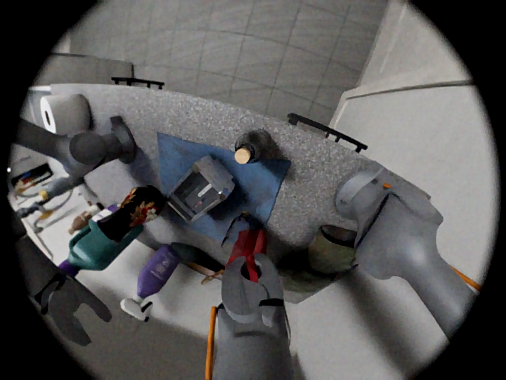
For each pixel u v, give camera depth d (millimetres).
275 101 909
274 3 565
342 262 251
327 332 308
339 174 220
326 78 759
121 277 407
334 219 267
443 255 140
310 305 444
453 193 149
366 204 177
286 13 591
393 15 375
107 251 318
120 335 268
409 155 266
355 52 626
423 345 101
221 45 765
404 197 116
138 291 329
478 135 108
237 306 109
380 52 511
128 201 267
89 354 184
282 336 91
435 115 198
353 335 232
